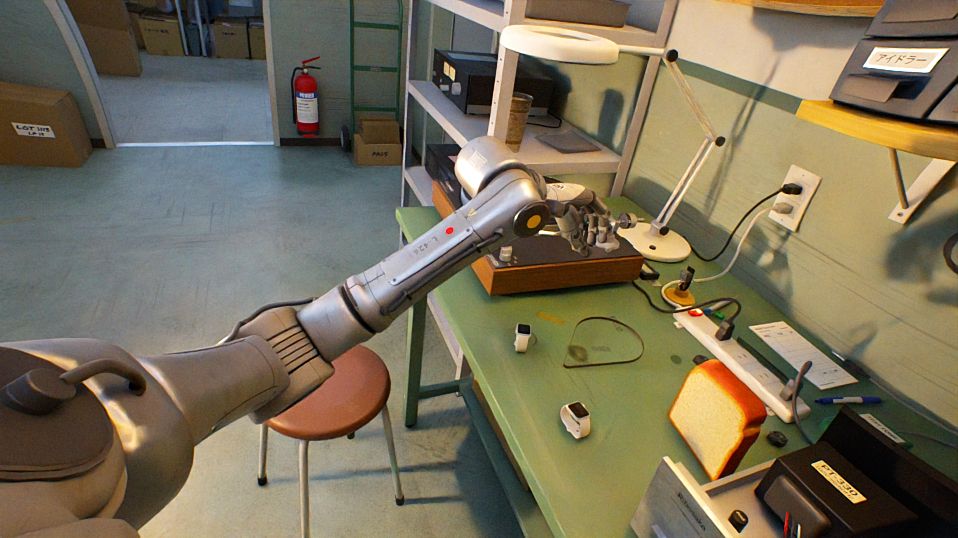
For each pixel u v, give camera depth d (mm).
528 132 1596
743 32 1093
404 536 1330
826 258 973
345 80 3483
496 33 2226
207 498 1345
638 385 817
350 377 1185
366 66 3311
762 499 634
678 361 881
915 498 595
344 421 1085
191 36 5417
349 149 3675
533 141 1523
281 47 3232
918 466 574
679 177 1315
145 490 243
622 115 1502
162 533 1257
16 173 2739
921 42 630
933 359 839
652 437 728
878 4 852
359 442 1561
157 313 1937
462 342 867
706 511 481
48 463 172
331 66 3402
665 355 891
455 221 577
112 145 3178
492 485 1492
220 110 4068
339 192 3045
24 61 2874
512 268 933
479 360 819
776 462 610
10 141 2756
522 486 1319
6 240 2222
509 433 710
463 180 622
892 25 651
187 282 2124
